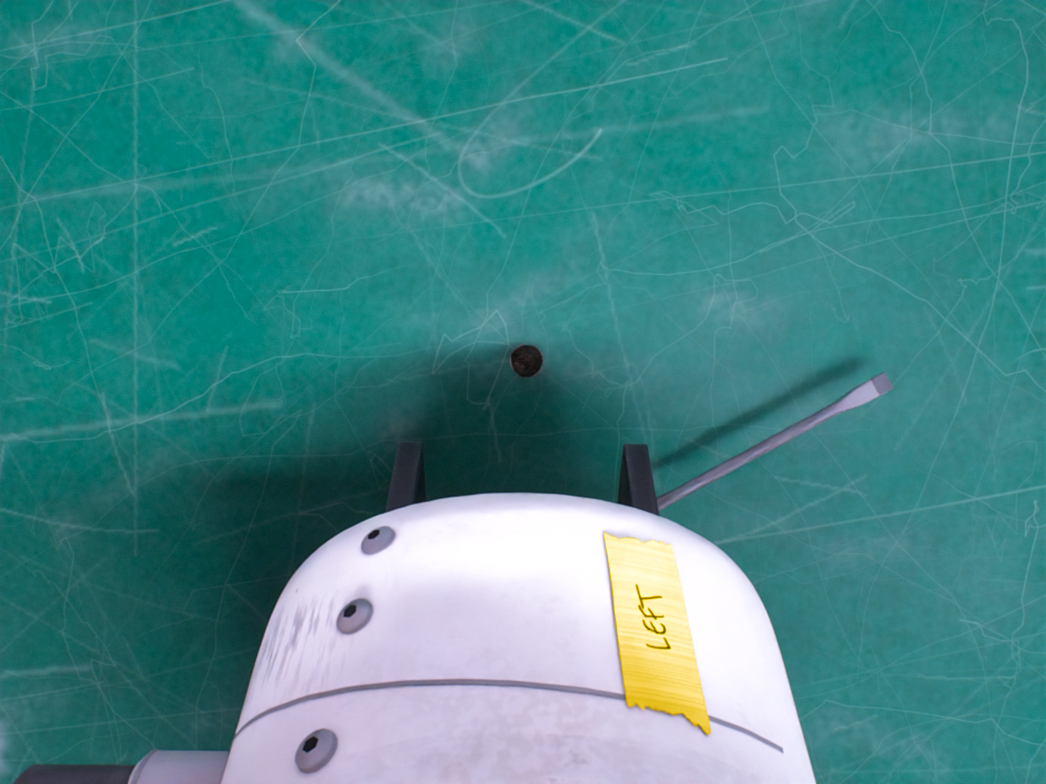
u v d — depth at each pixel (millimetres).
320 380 199
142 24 193
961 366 186
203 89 194
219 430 203
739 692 104
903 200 183
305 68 191
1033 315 183
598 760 89
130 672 212
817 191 184
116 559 209
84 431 206
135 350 202
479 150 190
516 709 93
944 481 189
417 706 95
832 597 194
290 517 204
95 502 208
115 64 195
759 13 181
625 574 110
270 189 195
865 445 190
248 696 113
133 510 207
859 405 175
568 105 187
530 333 194
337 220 194
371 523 123
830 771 199
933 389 187
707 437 193
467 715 93
